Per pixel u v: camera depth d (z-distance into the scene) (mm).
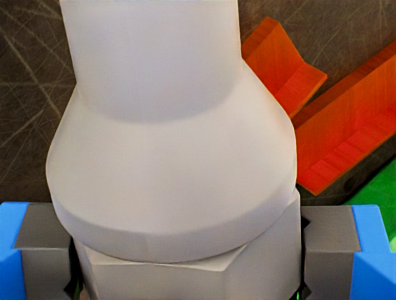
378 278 149
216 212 129
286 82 471
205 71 123
